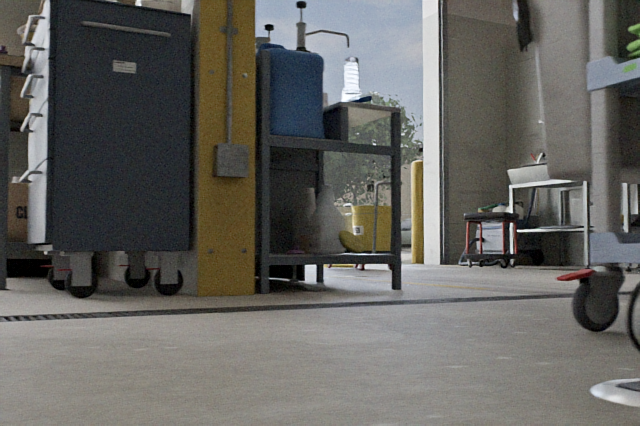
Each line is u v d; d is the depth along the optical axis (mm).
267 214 2451
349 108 2647
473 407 701
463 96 6976
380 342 1184
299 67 2580
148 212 2260
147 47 2281
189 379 849
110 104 2219
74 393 767
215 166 2312
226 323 1481
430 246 6896
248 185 2391
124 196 2228
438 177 6806
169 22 2318
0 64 2673
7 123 2684
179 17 2334
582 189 6065
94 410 687
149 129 2273
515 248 5703
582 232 6163
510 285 3008
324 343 1171
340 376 870
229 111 2350
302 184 3304
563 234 6436
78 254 2185
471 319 1569
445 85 6791
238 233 2368
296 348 1113
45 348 1110
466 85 7000
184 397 747
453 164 6886
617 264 1344
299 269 3342
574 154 1449
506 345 1149
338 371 905
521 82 7019
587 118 1420
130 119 2246
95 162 2191
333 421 644
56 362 974
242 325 1443
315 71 2614
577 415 668
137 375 876
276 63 2540
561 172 1488
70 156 2158
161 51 2302
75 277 2196
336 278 3687
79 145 2171
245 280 2372
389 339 1223
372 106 2665
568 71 1462
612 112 1351
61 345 1144
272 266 3628
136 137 2253
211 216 2327
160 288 2322
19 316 1642
